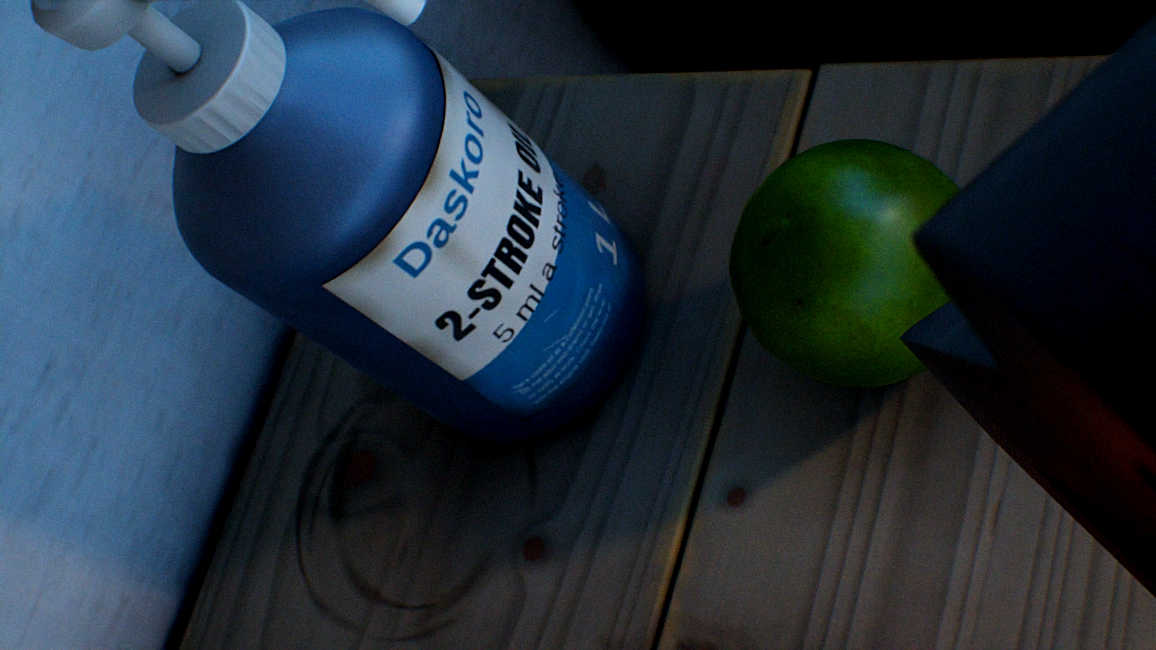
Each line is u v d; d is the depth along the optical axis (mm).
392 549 577
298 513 606
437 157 465
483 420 544
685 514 522
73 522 588
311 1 668
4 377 562
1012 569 459
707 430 531
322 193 453
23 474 570
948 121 534
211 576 616
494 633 539
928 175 463
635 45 825
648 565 520
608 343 540
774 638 488
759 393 527
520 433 552
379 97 459
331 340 499
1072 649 442
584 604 526
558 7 801
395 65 466
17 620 571
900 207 450
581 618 525
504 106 643
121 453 603
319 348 638
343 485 601
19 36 560
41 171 569
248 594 602
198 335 630
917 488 485
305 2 666
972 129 528
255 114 448
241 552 613
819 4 728
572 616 527
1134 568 93
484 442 576
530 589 540
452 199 472
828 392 514
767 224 463
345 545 588
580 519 541
